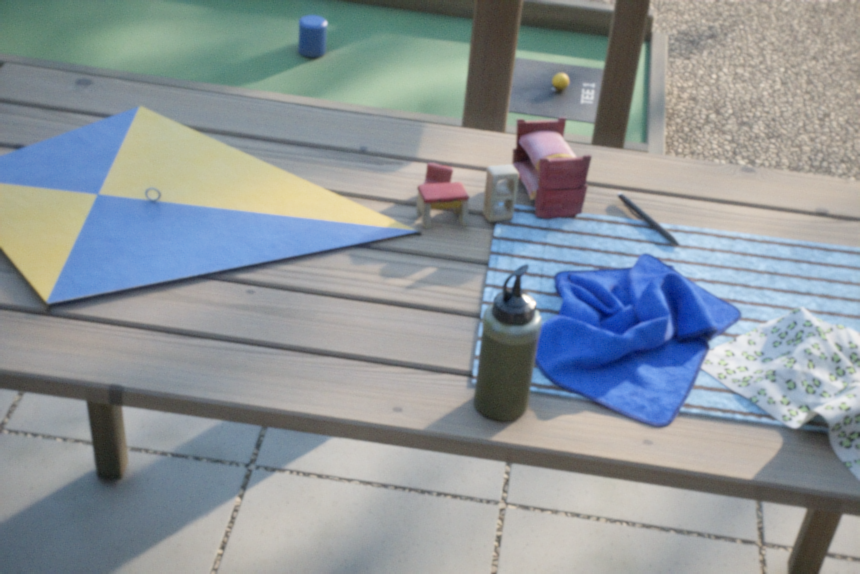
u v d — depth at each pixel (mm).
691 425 1746
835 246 2084
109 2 3985
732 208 2153
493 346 1666
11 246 1903
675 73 4215
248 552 2573
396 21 4075
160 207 2009
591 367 1797
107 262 1895
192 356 1771
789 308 1952
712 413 1761
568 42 4060
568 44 4050
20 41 3731
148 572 2518
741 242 2073
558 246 2026
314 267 1943
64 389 1725
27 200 1991
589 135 3649
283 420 1711
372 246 1999
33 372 1723
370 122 2269
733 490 1686
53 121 2187
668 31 4435
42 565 2513
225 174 2093
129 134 2155
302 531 2624
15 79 2277
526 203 2117
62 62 3555
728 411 1767
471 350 1827
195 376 1741
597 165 2221
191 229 1973
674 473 1683
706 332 1875
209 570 2532
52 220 1959
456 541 2636
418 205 2047
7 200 1986
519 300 1650
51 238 1926
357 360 1803
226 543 2588
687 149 3865
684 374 1813
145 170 2081
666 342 1863
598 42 4075
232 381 1740
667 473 1684
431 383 1768
